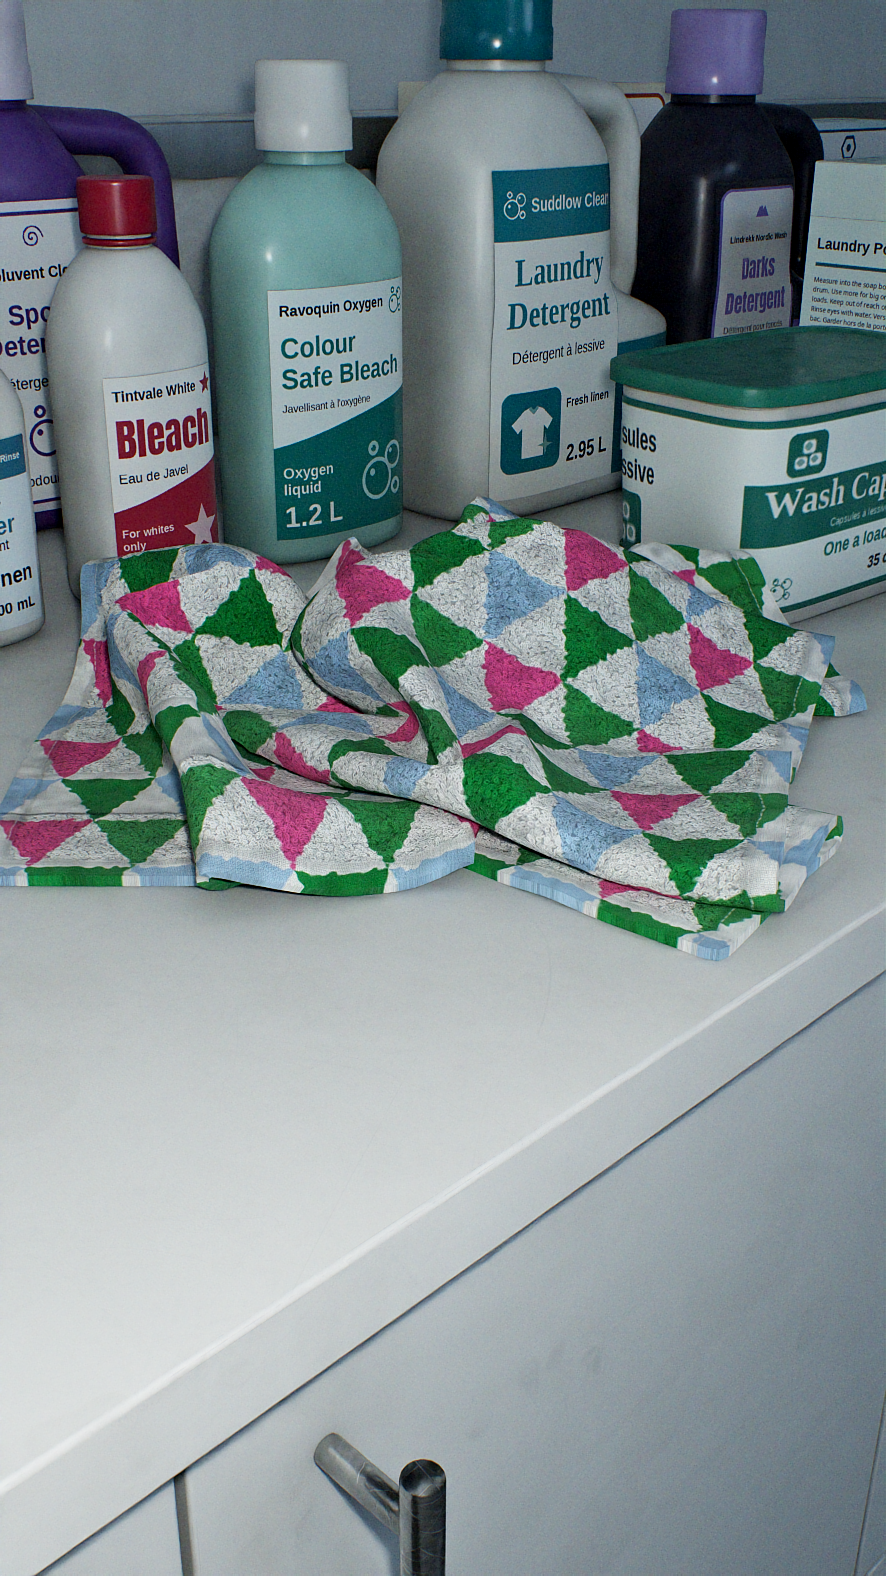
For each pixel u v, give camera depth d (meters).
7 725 0.651
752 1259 0.594
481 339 0.881
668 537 0.767
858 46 1.777
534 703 0.614
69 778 0.594
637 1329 0.542
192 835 0.514
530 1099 0.422
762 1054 0.489
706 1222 0.555
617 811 0.543
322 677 0.616
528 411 0.912
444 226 0.862
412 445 0.928
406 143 0.867
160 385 0.744
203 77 1.191
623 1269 0.521
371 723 0.602
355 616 0.594
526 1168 0.410
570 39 1.453
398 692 0.580
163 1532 0.388
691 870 0.503
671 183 1.018
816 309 0.929
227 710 0.617
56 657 0.723
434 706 0.567
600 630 0.630
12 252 0.840
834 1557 0.779
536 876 0.525
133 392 0.736
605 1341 0.527
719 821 0.535
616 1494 0.571
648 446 0.757
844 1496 0.760
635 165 0.977
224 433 0.834
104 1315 0.349
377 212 0.814
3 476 0.701
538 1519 0.533
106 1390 0.329
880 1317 0.717
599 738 0.615
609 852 0.512
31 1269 0.362
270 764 0.606
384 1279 0.379
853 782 0.607
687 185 1.011
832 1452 0.728
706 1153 0.538
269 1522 0.419
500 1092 0.425
